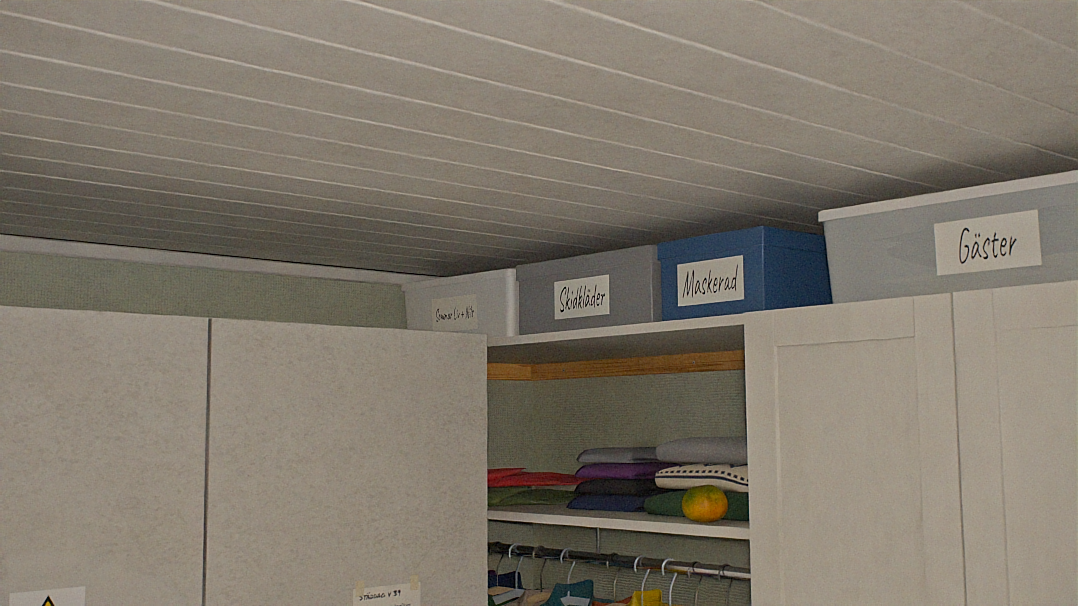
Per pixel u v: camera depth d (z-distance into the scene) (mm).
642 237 2510
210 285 2695
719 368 2779
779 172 1884
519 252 2708
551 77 1366
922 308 1777
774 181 1952
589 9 1148
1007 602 1655
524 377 3251
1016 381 1672
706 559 2803
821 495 1897
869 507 1831
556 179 1923
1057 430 1625
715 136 1647
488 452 3179
